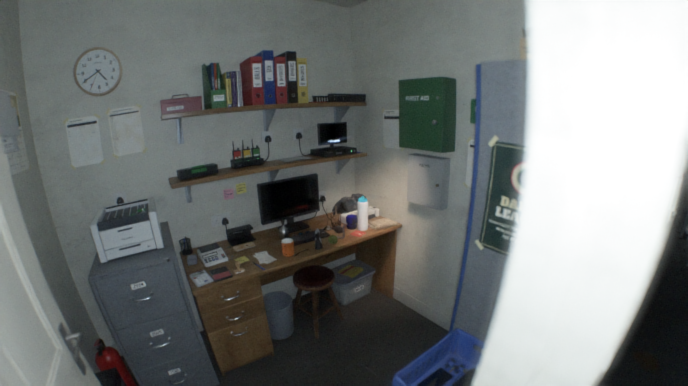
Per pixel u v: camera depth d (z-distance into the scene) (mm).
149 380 1343
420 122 1761
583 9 196
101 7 1227
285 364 1833
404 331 2114
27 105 1125
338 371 1769
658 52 161
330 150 2187
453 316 1261
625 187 213
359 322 2254
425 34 1705
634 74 183
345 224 2320
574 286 273
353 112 2503
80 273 1508
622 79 194
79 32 1198
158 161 1699
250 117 1999
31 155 1155
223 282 1534
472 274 1137
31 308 535
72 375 613
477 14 1373
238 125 1963
